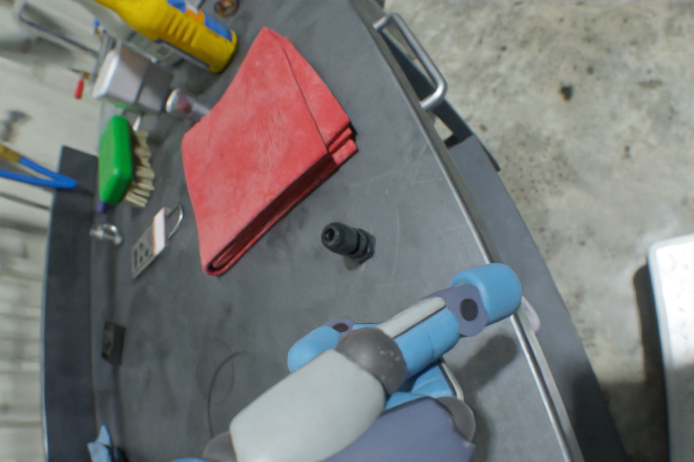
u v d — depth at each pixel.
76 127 0.785
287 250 0.293
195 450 0.329
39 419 0.478
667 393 0.626
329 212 0.273
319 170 0.280
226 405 0.309
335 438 0.072
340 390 0.078
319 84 0.280
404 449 0.074
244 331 0.309
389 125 0.253
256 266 0.313
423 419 0.081
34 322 0.552
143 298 0.443
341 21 0.306
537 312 0.773
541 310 0.768
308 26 0.334
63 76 0.805
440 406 0.085
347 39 0.296
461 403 0.088
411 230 0.230
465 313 0.099
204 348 0.342
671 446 0.598
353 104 0.278
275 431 0.071
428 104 0.340
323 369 0.082
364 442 0.074
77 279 0.583
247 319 0.309
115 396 0.464
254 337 0.300
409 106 0.246
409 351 0.090
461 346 0.199
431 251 0.219
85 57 0.884
